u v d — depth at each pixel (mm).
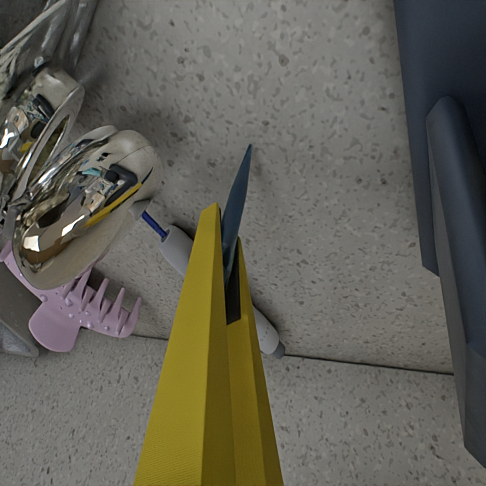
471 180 76
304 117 138
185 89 143
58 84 106
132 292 271
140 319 299
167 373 80
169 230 196
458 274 69
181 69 138
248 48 126
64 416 293
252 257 204
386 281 188
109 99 156
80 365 319
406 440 215
